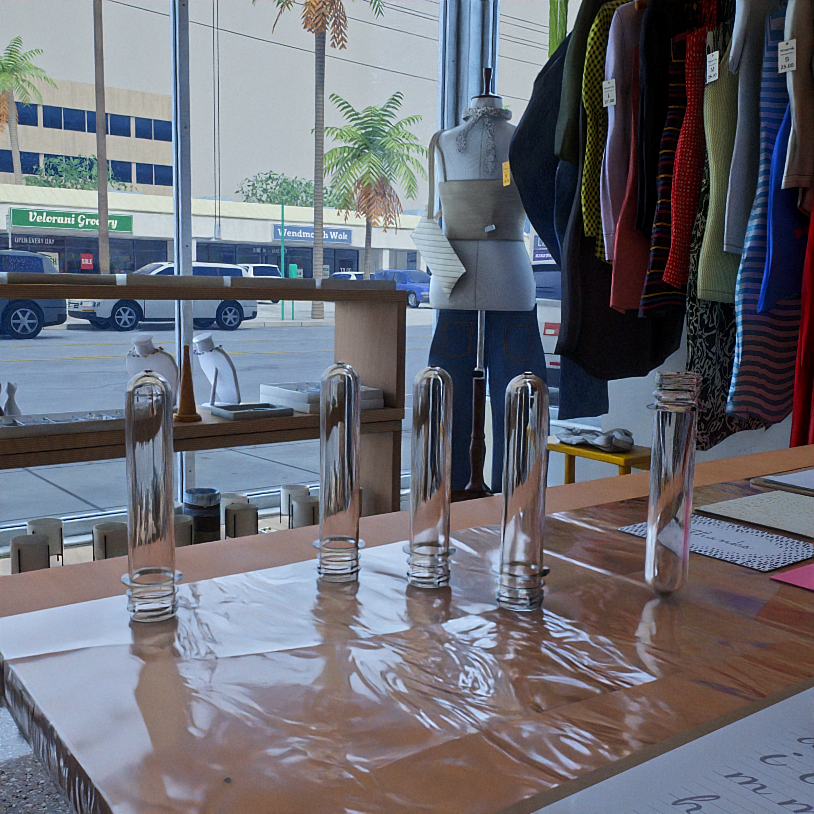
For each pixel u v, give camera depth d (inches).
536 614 19.93
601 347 100.00
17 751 71.56
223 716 14.97
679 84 86.46
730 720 14.87
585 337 98.78
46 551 92.84
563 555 24.39
